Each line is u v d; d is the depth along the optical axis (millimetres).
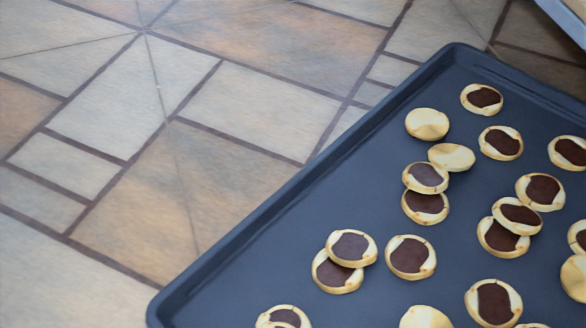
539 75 812
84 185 688
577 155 703
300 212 658
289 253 623
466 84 797
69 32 880
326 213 657
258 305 584
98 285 602
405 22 894
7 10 917
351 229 643
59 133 743
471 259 618
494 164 704
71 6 923
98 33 878
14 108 773
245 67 827
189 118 760
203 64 831
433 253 613
